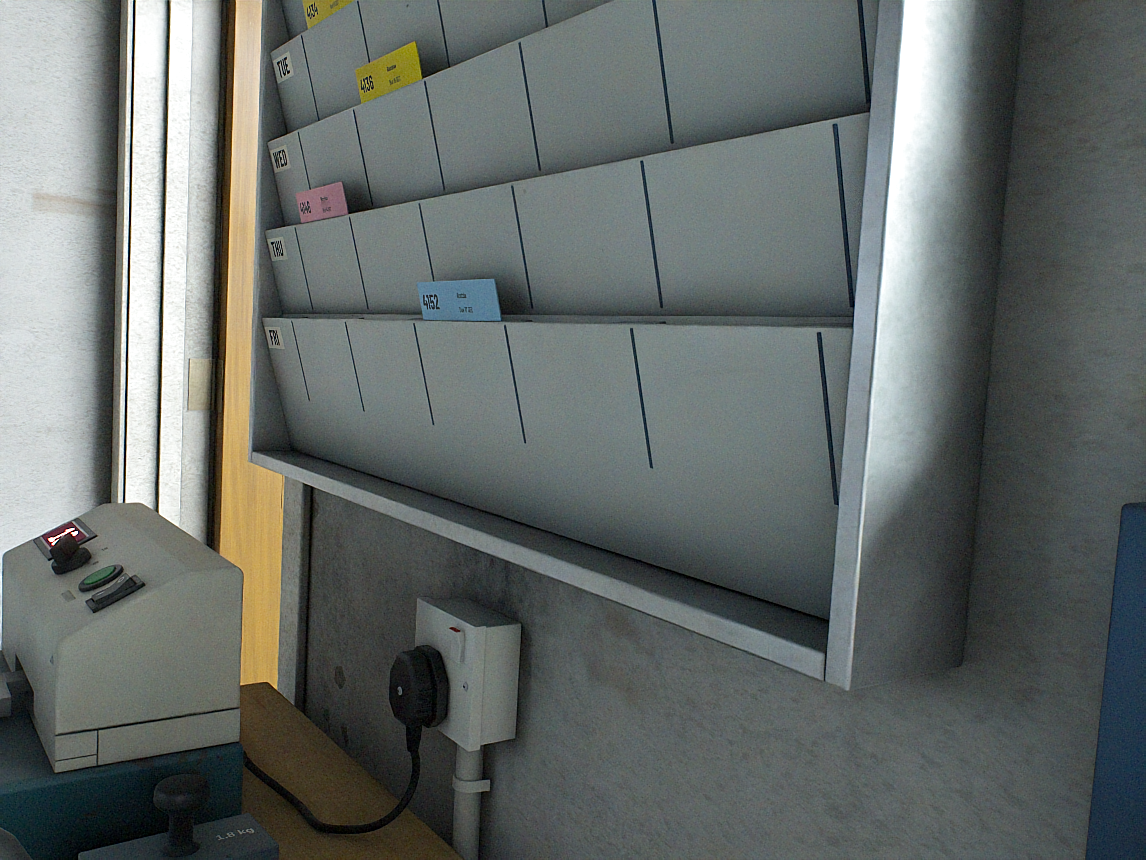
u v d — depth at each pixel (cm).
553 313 58.4
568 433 56.5
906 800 44.6
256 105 174.4
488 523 63.3
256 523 181.8
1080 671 38.2
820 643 40.2
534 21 59.5
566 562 53.1
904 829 44.7
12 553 85.9
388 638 88.0
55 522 175.4
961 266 39.3
